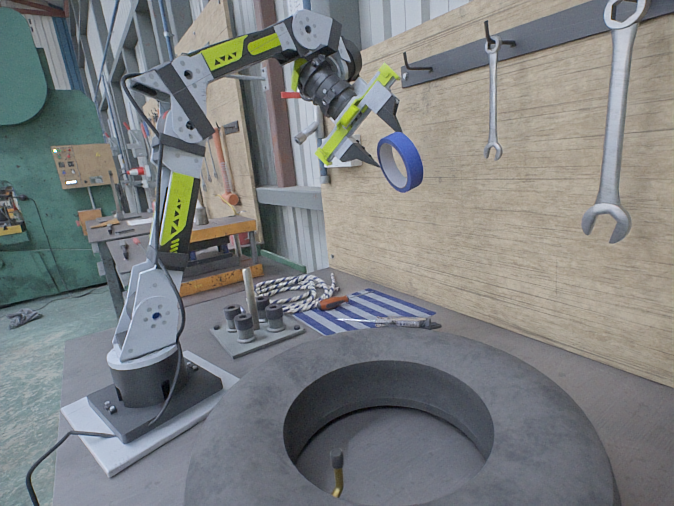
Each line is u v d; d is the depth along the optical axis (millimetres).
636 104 461
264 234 1879
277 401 409
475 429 414
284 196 1363
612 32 423
